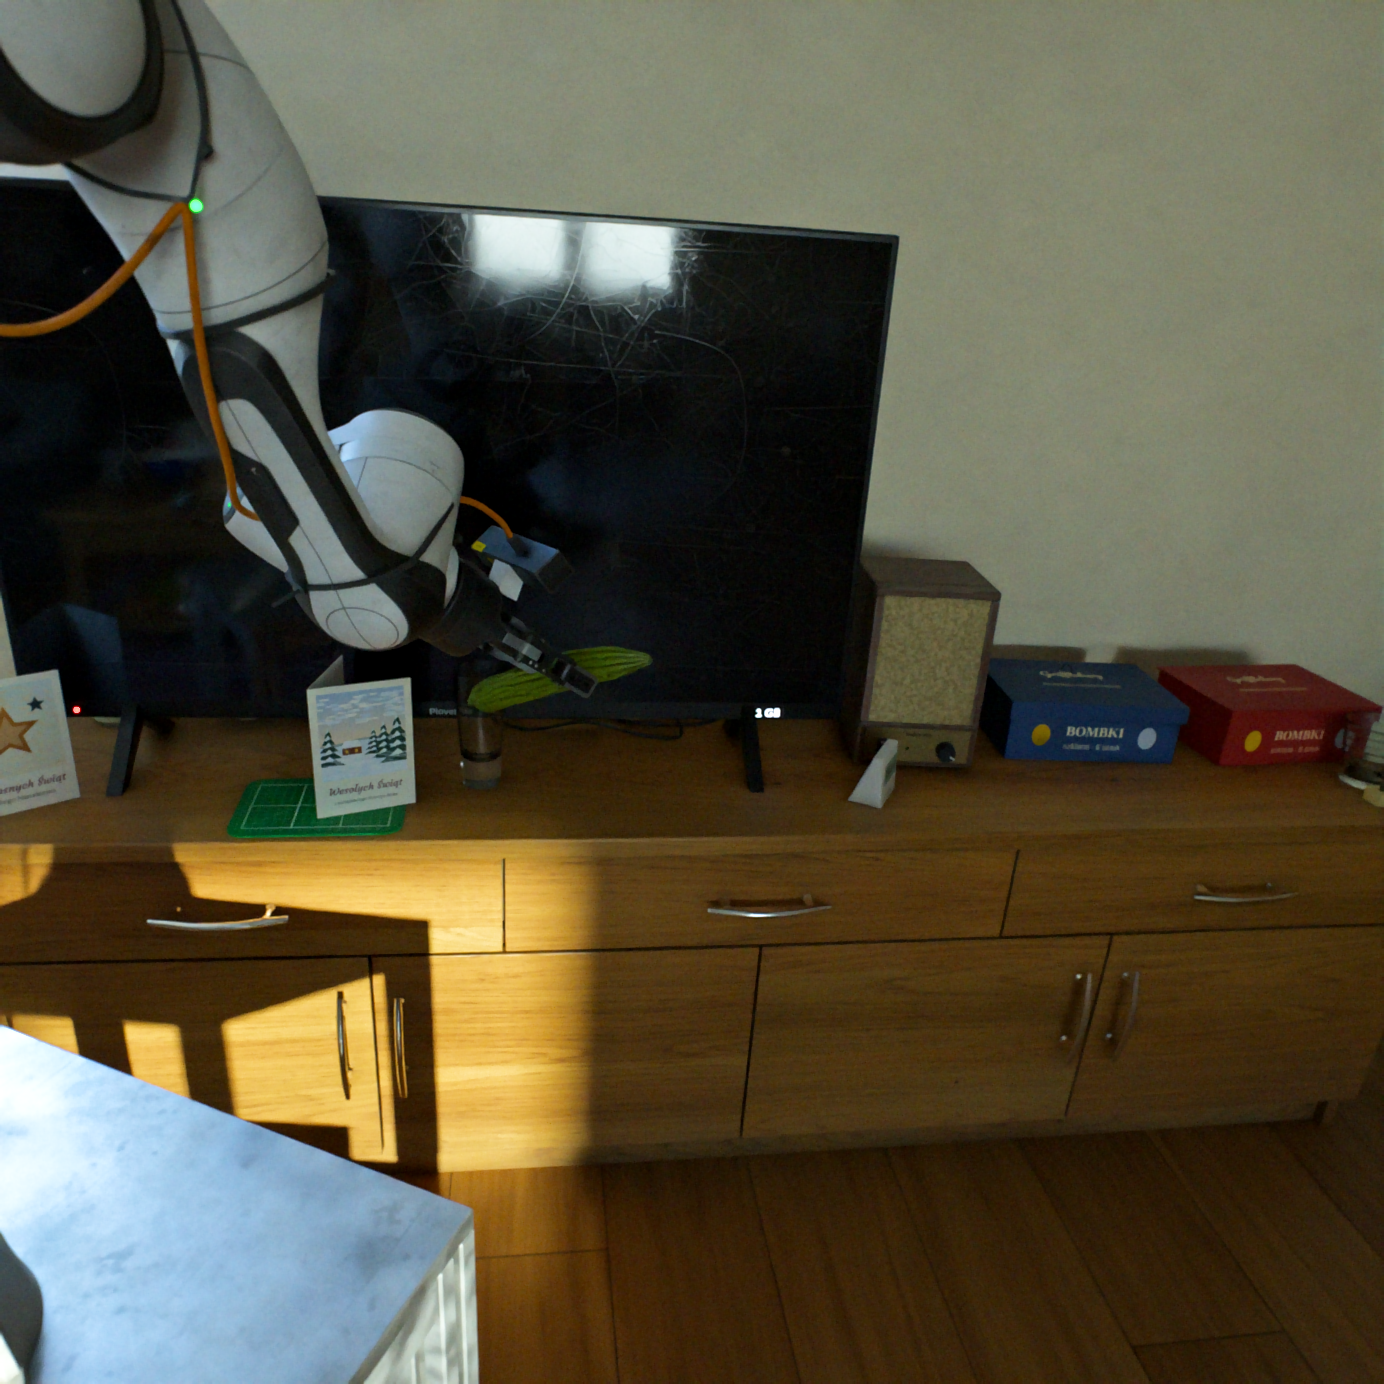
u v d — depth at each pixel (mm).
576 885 1168
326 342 1084
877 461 1498
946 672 1295
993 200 1382
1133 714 1367
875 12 1280
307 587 691
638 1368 1125
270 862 1108
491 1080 1257
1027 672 1458
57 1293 589
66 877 1084
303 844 1089
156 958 1134
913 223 1380
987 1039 1335
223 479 1122
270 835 1092
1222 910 1305
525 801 1200
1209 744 1420
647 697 1284
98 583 1146
